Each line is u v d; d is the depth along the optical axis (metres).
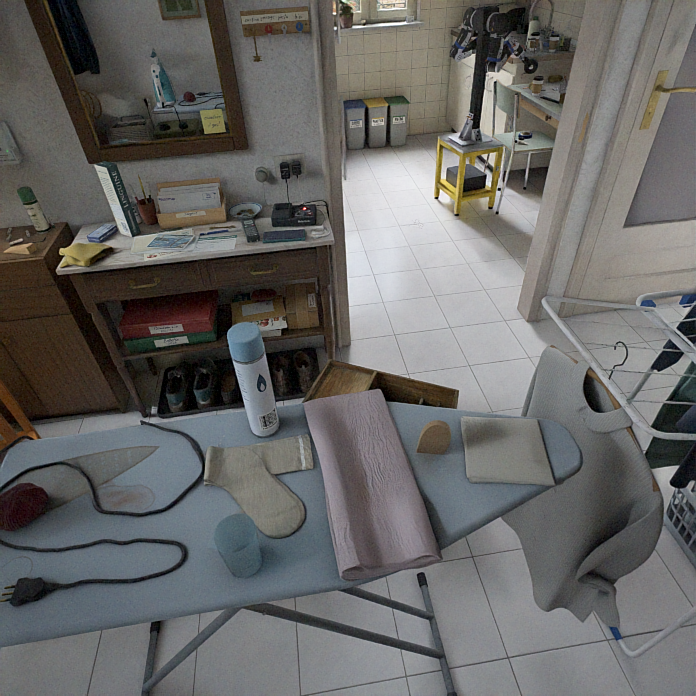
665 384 2.194
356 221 3.582
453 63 4.566
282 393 2.228
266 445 0.905
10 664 1.459
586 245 2.314
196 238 1.768
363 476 0.841
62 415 2.214
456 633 1.462
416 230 3.430
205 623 1.518
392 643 1.267
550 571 1.285
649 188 2.188
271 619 1.517
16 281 1.715
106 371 2.070
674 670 1.367
